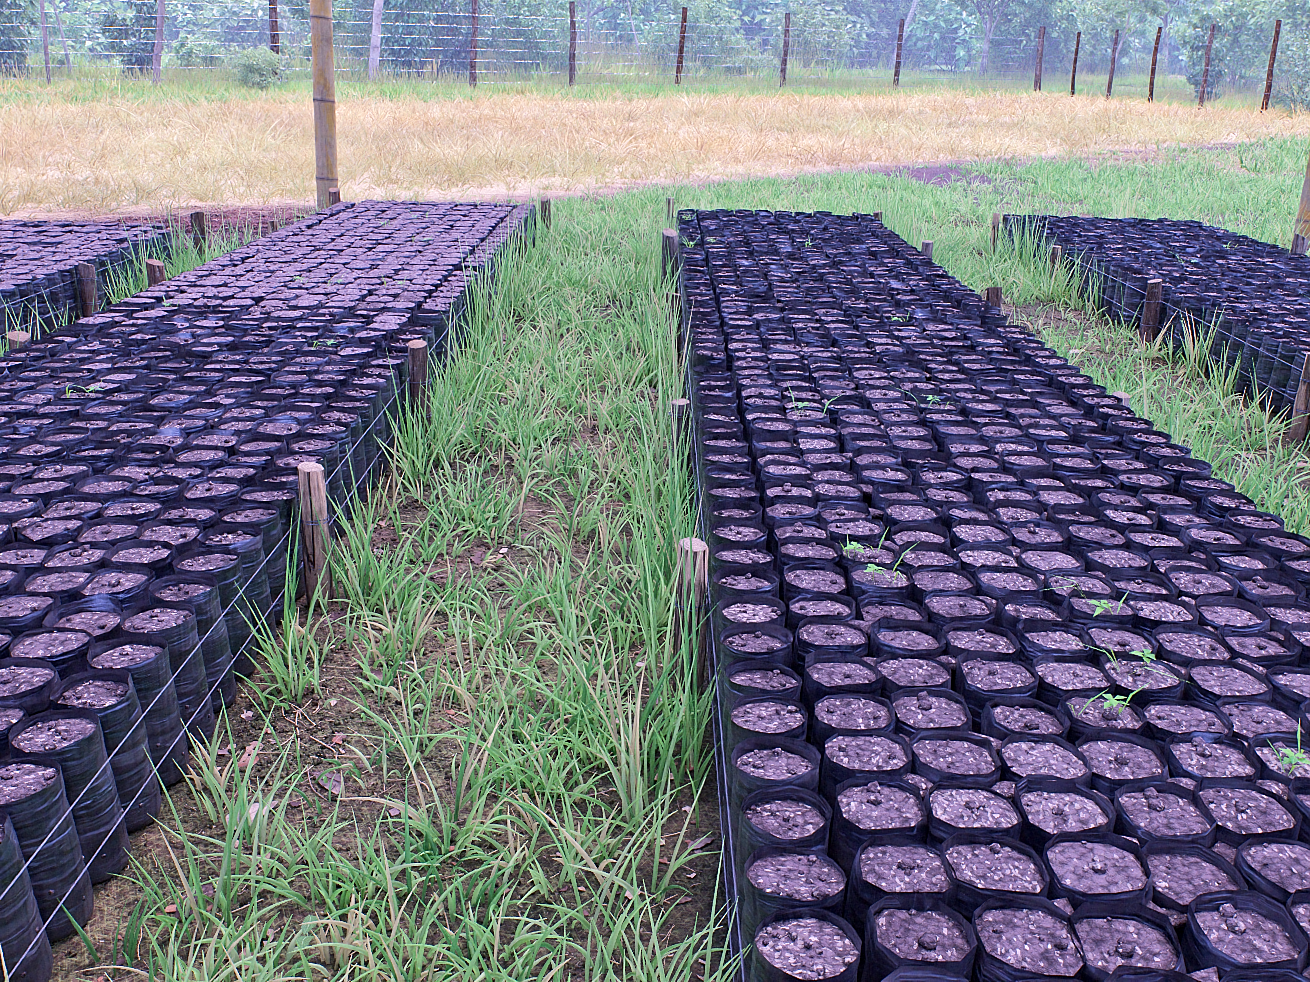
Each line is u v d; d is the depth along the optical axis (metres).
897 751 1.257
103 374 2.635
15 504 1.873
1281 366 3.160
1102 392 2.643
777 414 2.467
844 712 1.332
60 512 1.852
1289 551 1.789
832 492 2.013
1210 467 2.167
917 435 2.320
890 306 3.587
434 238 4.572
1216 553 1.802
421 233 4.773
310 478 1.887
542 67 37.216
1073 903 1.053
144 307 3.327
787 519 1.901
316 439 2.220
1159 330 3.952
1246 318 3.513
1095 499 2.018
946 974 0.950
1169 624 1.548
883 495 2.038
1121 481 2.096
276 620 1.890
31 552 1.717
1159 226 5.479
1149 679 1.424
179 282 3.598
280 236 4.540
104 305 4.063
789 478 2.069
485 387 3.267
